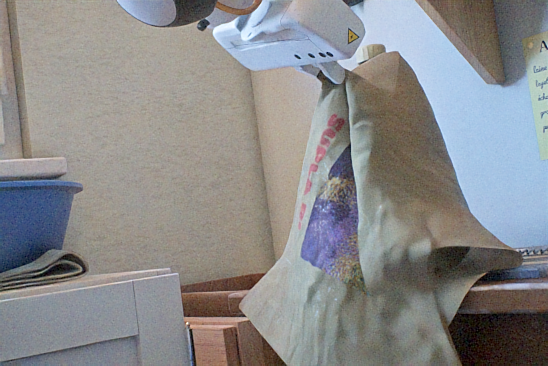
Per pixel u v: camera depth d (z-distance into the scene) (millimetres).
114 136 1404
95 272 1346
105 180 1381
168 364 902
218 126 1540
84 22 1400
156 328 899
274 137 1557
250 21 818
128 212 1399
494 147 1152
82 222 1345
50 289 854
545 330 642
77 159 1356
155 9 627
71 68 1372
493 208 1159
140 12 639
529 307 618
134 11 642
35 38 1341
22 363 813
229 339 1000
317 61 799
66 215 1018
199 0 626
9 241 918
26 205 928
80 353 851
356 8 1358
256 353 1019
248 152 1575
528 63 1097
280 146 1544
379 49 886
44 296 827
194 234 1474
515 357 667
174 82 1494
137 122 1435
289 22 734
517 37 1111
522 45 1103
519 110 1115
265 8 807
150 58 1470
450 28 1073
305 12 732
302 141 1491
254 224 1559
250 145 1580
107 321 865
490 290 646
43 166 1271
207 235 1491
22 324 810
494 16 1134
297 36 776
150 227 1421
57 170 1284
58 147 1338
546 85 1078
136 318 887
